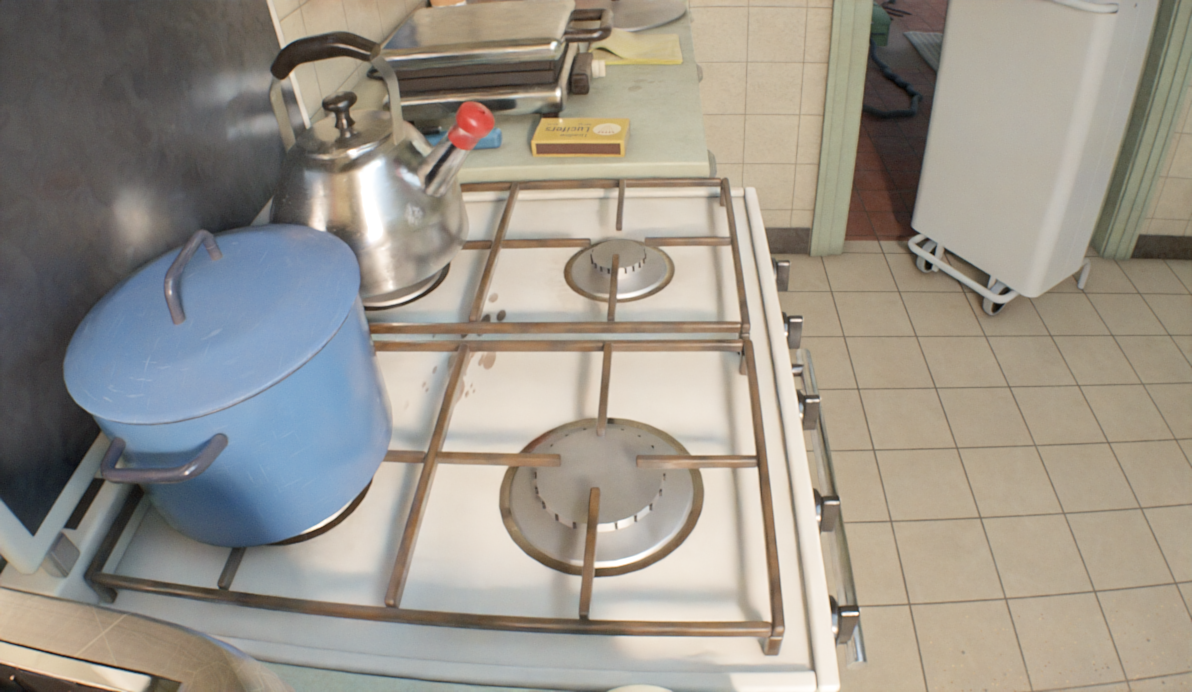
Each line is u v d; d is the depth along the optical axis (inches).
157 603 19.07
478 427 23.89
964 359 72.88
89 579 18.24
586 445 22.00
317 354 17.10
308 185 25.62
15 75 16.33
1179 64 68.00
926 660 49.03
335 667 17.31
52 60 17.62
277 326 16.83
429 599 19.08
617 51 45.00
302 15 38.40
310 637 18.26
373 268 26.47
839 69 73.95
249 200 28.17
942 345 74.78
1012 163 68.83
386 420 20.98
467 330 25.85
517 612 18.67
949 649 49.43
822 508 22.57
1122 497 57.56
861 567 55.73
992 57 66.04
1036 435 64.17
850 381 71.79
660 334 26.84
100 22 19.42
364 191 25.63
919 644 50.08
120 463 20.95
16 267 16.65
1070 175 64.00
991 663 48.08
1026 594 51.94
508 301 28.95
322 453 18.22
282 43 30.63
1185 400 65.32
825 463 29.46
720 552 19.67
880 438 65.82
